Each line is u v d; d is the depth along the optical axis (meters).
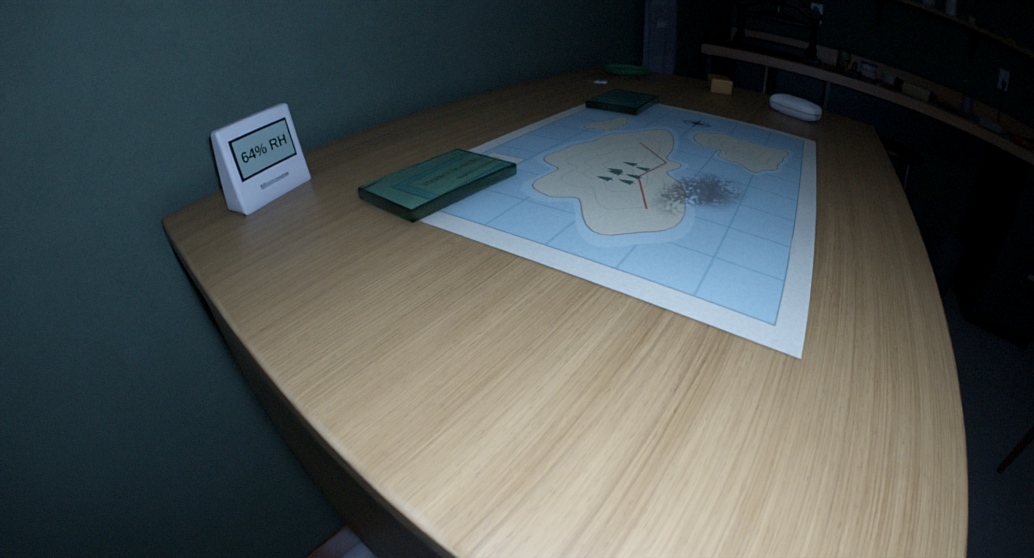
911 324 0.205
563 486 0.152
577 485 0.152
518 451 0.166
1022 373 0.969
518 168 0.414
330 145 0.525
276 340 0.222
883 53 1.554
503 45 0.760
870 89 1.254
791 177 0.403
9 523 0.211
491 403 0.188
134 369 0.398
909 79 1.493
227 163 0.337
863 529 0.112
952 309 1.405
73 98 0.258
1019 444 0.626
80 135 0.279
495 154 0.451
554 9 0.837
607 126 0.534
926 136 1.540
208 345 0.488
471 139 0.502
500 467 0.160
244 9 0.385
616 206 0.342
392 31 0.566
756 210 0.336
